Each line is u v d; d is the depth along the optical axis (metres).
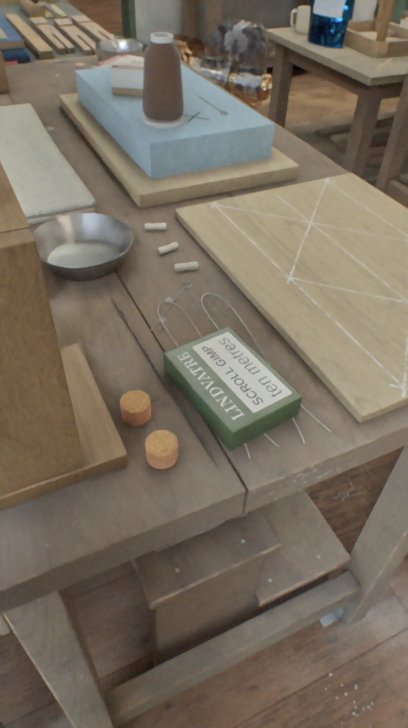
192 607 0.861
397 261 0.622
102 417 0.430
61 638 0.523
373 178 2.373
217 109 0.808
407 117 2.061
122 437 0.435
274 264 0.609
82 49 1.489
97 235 0.651
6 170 0.739
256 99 3.005
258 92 2.987
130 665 1.063
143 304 0.566
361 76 2.005
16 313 0.281
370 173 2.393
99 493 0.396
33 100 1.023
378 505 0.880
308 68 2.373
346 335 0.521
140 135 0.728
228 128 0.752
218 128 0.751
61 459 0.377
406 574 1.218
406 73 2.018
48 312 0.289
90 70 0.934
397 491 0.820
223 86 3.018
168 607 0.814
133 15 3.702
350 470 1.423
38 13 1.767
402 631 1.127
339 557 1.013
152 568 0.762
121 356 0.506
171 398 0.468
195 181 0.737
